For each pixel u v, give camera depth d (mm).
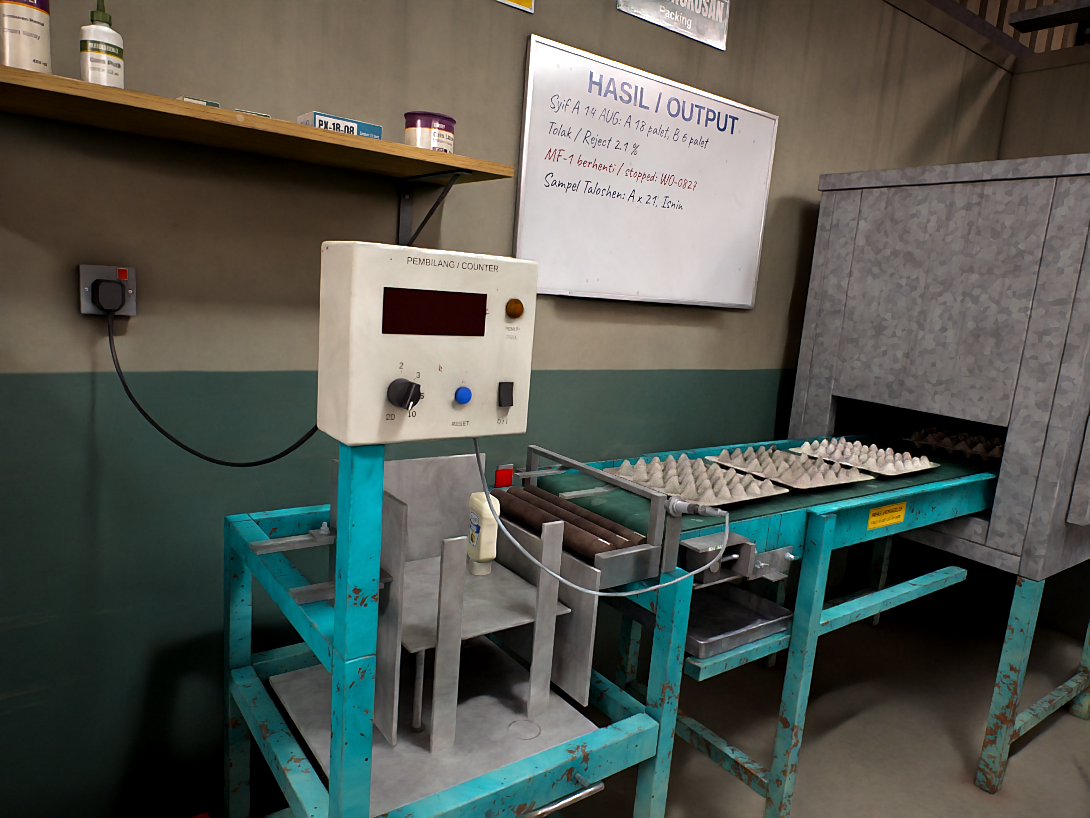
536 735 1169
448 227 1699
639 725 1216
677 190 2089
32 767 1396
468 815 1010
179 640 1514
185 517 1475
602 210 1941
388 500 1066
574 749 1138
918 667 2684
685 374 2276
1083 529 2022
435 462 1396
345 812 889
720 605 1645
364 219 1578
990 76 3038
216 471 1494
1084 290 1778
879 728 2269
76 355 1312
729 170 2200
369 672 872
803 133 2394
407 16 1550
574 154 1854
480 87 1680
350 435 790
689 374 2287
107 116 1154
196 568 1507
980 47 2938
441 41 1604
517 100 1744
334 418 816
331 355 815
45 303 1270
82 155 1262
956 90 2901
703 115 2094
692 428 2344
